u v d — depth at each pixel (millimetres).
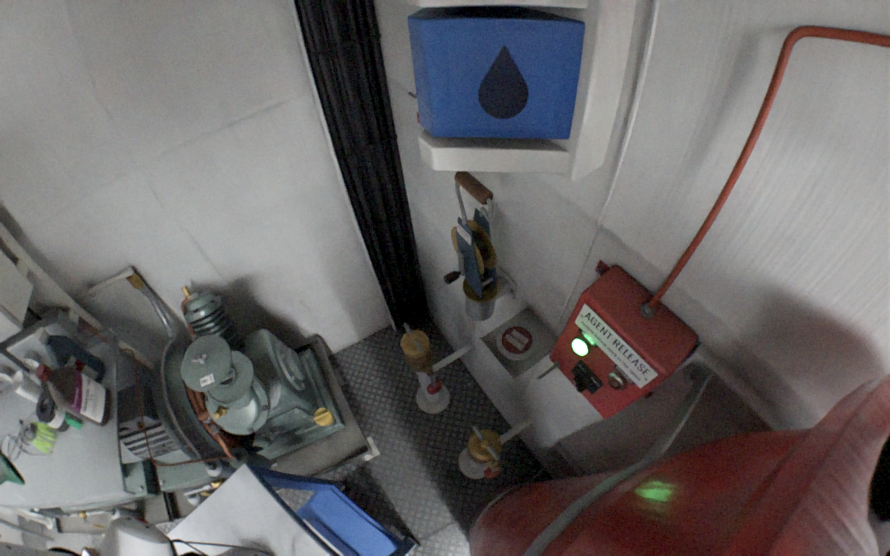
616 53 198
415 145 867
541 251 552
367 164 967
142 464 761
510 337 597
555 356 491
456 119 246
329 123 862
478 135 253
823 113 132
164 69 587
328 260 1186
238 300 1055
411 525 926
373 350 1553
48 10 345
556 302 569
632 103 295
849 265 131
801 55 133
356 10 729
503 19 192
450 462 1125
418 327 1635
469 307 676
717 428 290
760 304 222
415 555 826
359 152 926
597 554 126
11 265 396
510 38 199
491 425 1231
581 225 438
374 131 929
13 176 430
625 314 341
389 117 920
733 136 211
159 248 793
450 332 1419
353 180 1011
